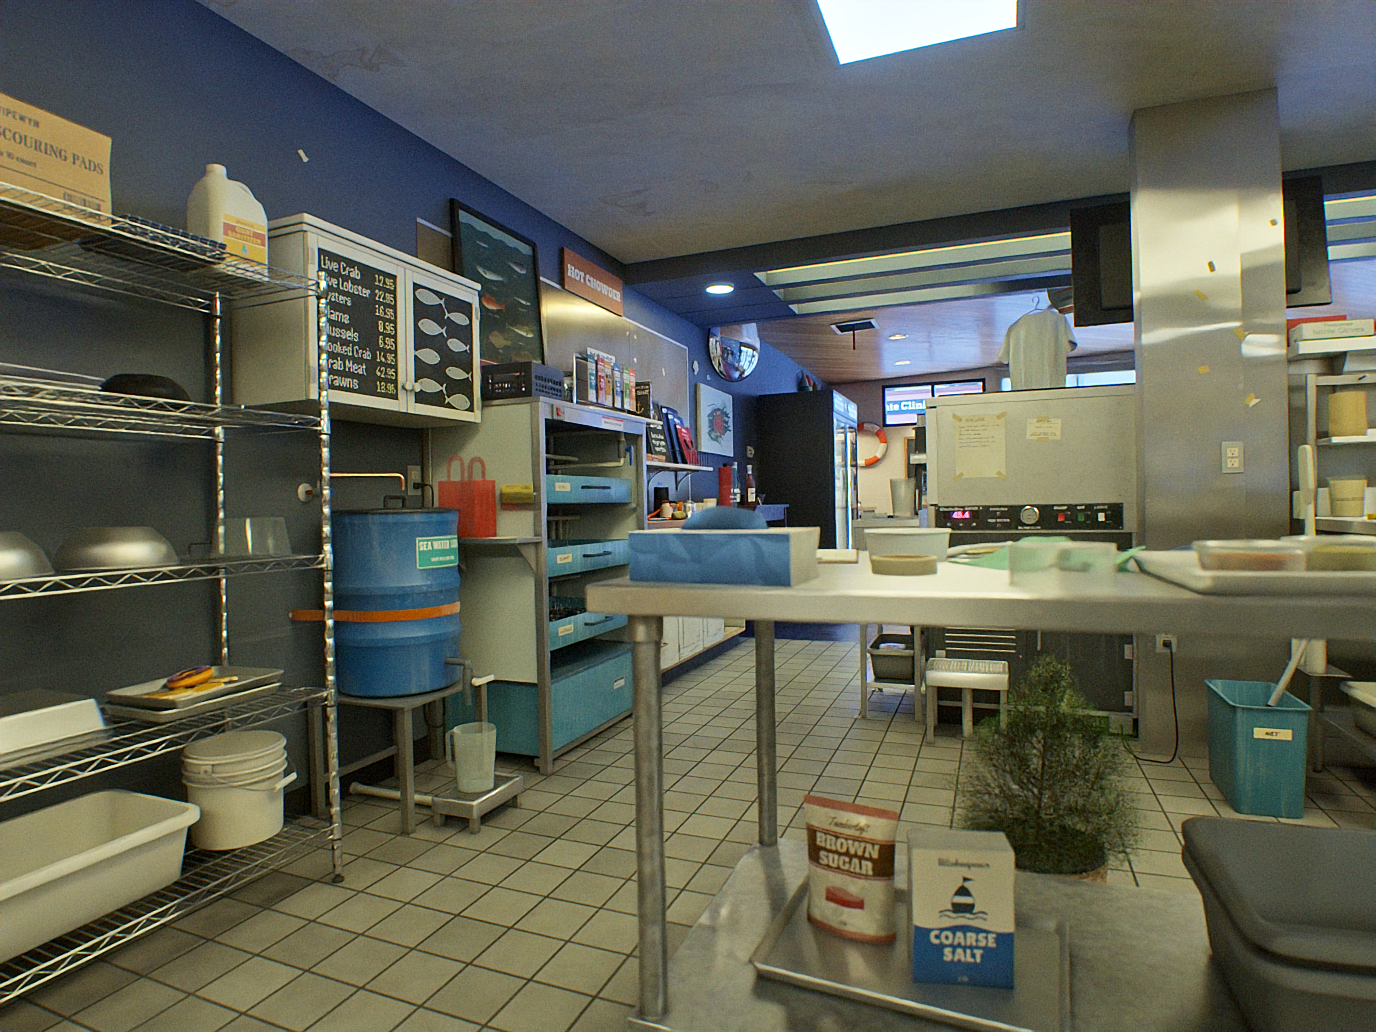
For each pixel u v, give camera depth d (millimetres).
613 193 3599
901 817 2366
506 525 2856
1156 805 2390
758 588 964
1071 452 3112
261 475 2329
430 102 2736
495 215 3457
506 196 3537
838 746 3077
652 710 1079
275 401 2170
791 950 1241
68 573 1497
